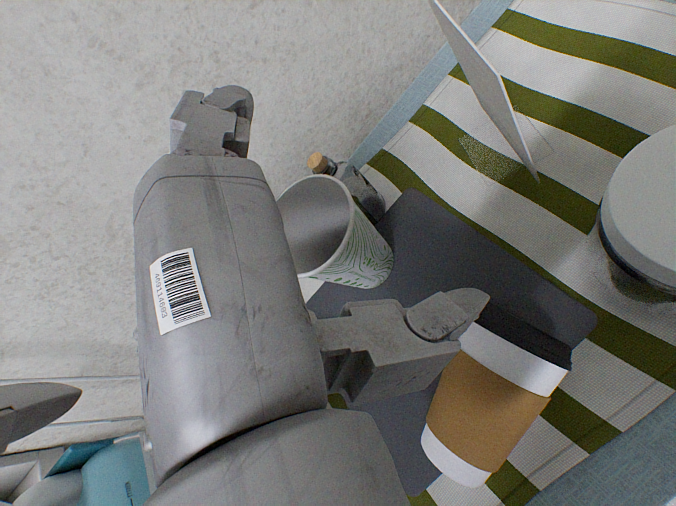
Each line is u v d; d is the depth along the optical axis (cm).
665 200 14.7
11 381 36.7
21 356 39.9
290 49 36.3
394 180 34.3
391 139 36.1
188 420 6.1
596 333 22.3
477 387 19.4
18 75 25.6
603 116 26.1
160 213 7.6
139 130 32.6
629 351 21.1
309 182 25.4
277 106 39.5
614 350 21.5
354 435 6.2
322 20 36.4
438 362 10.9
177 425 6.1
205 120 12.0
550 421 22.1
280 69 37.0
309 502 5.0
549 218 25.9
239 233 7.9
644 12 26.8
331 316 32.9
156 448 6.6
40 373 42.9
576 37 29.1
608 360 21.5
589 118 26.6
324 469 5.4
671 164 14.9
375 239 26.5
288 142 43.4
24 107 26.8
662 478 18.9
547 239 25.5
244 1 31.2
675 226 14.2
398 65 46.2
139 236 8.1
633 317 21.5
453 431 19.9
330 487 5.3
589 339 22.4
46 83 26.7
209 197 8.3
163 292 6.7
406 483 25.1
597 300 22.8
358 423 6.5
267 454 5.4
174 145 11.9
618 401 20.7
